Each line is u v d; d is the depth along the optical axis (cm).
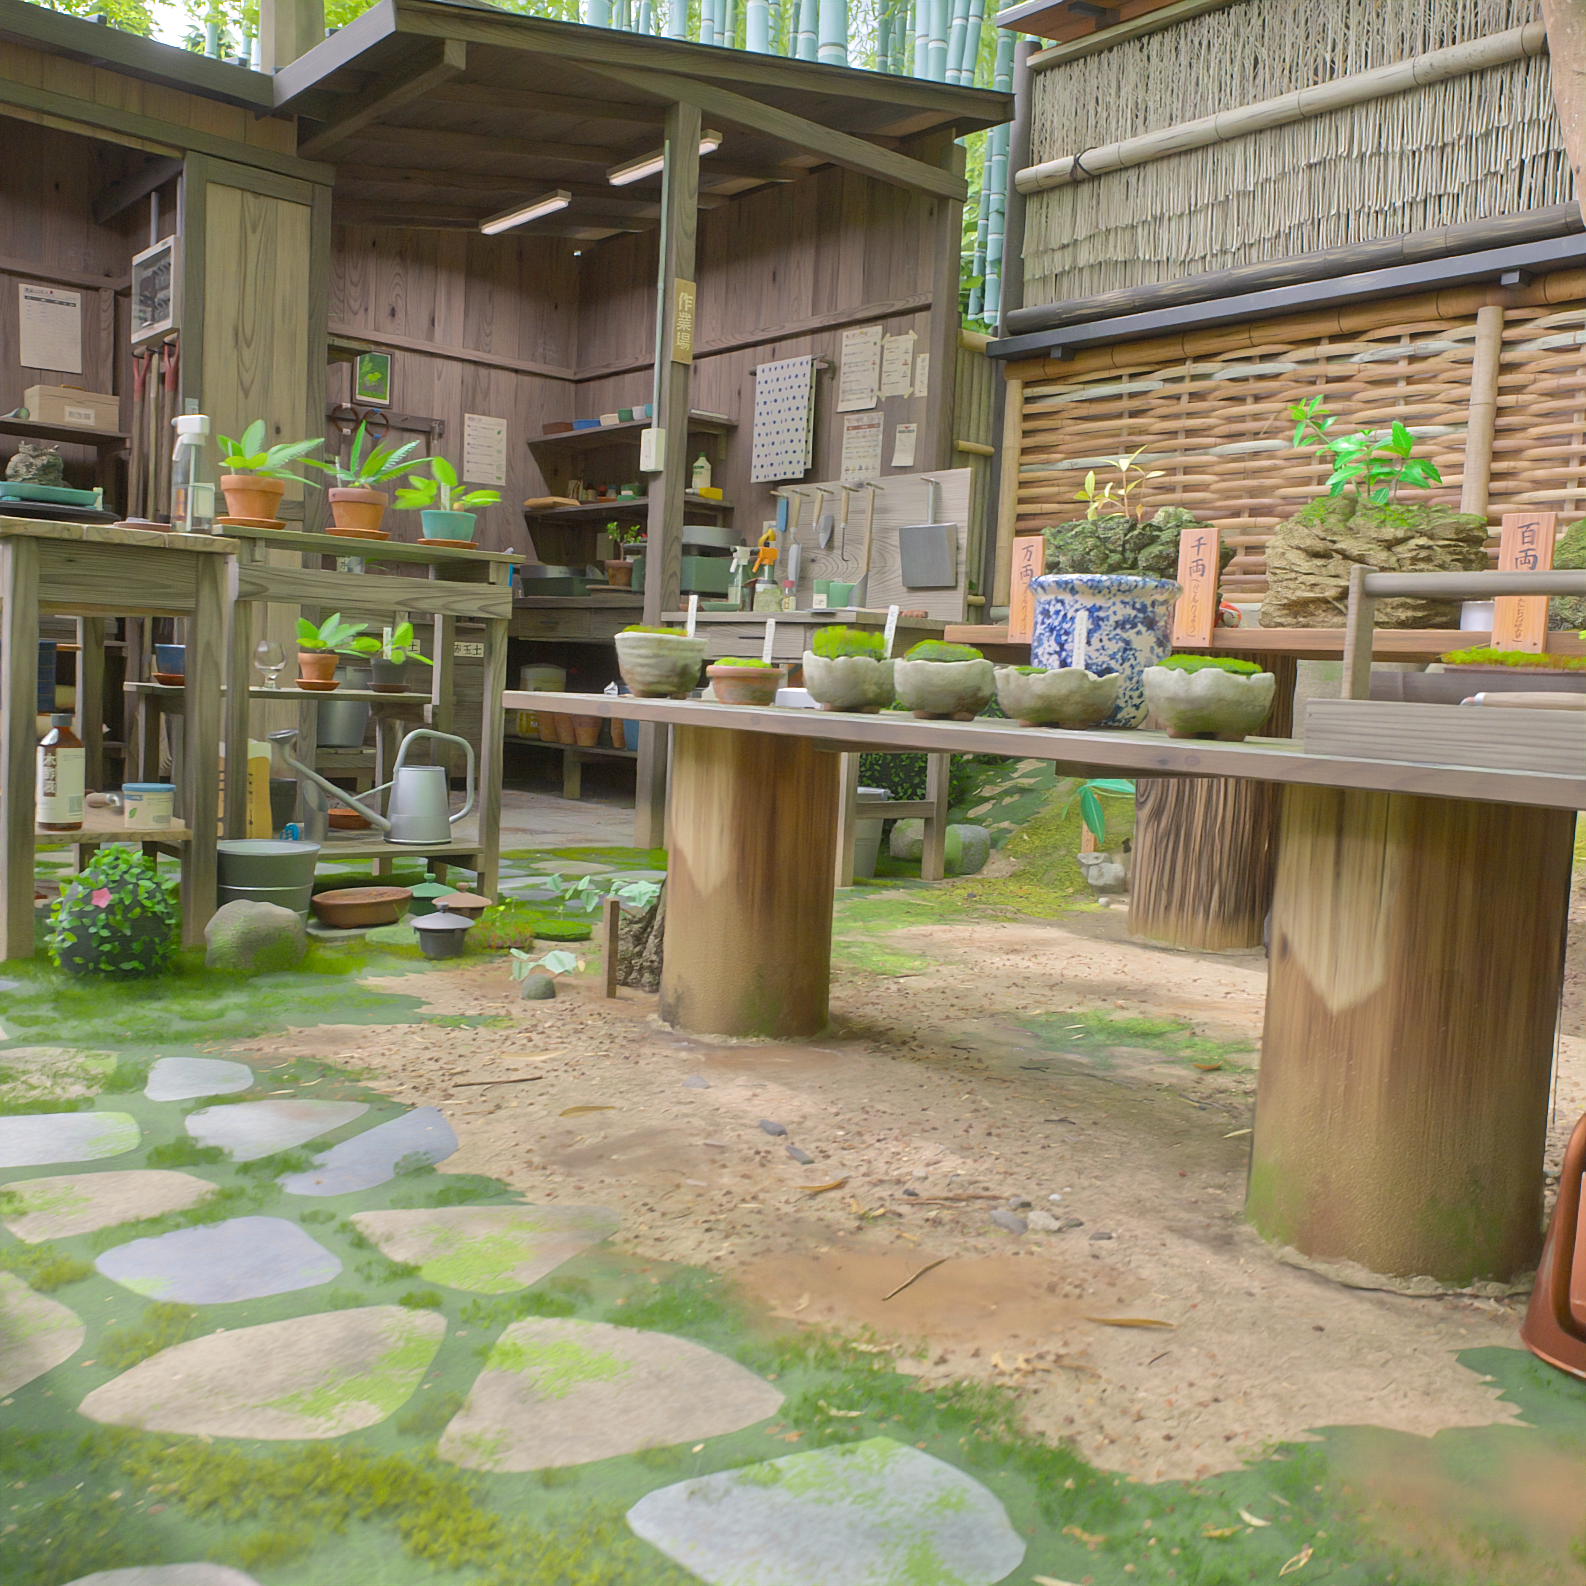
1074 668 172.9
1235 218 474.1
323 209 462.4
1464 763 126.0
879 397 555.7
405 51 418.0
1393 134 437.2
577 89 468.4
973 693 192.2
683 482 454.9
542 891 363.6
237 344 450.1
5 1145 162.3
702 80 469.9
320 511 470.2
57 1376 112.3
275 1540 93.0
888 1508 99.9
